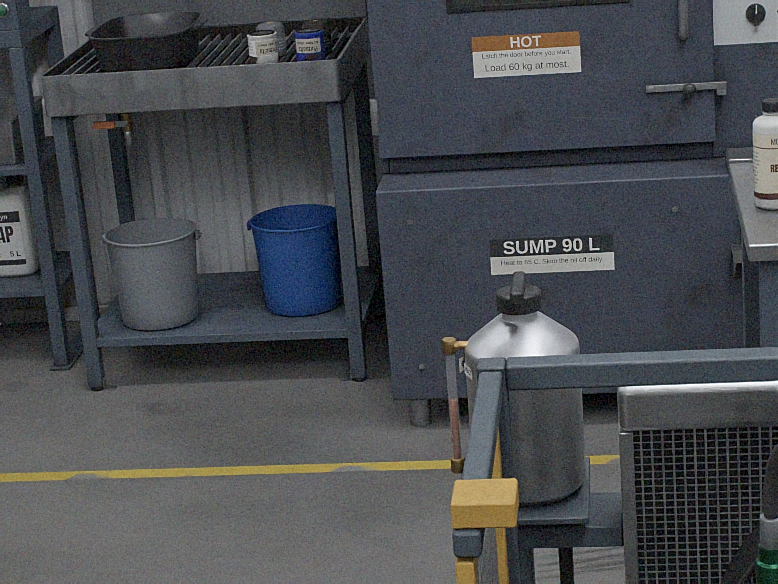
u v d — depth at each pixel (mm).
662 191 4491
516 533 1962
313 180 5622
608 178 4512
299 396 5071
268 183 5637
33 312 5837
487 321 4645
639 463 2004
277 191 5638
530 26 4525
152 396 5160
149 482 4605
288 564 4120
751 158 4449
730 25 4504
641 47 4513
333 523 4300
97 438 4902
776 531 1504
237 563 4145
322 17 5395
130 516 4425
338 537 4228
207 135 5605
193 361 5399
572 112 4582
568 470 2014
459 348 2024
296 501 4430
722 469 1994
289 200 5651
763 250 3087
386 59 4589
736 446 1985
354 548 4169
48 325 5811
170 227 5333
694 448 1988
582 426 2031
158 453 4774
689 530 2023
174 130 5618
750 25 4499
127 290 5174
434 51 4570
